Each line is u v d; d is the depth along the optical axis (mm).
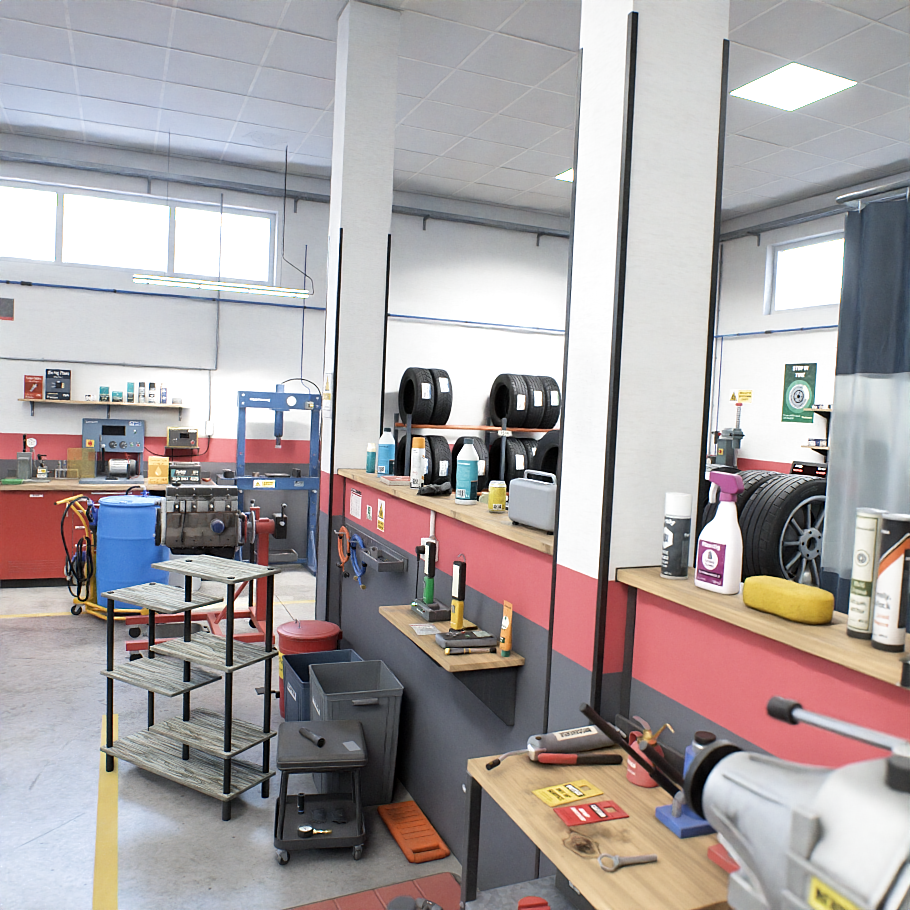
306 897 2678
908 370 2795
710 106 1991
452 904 2505
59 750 3677
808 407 7788
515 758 1835
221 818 3162
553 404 8502
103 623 5758
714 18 1978
